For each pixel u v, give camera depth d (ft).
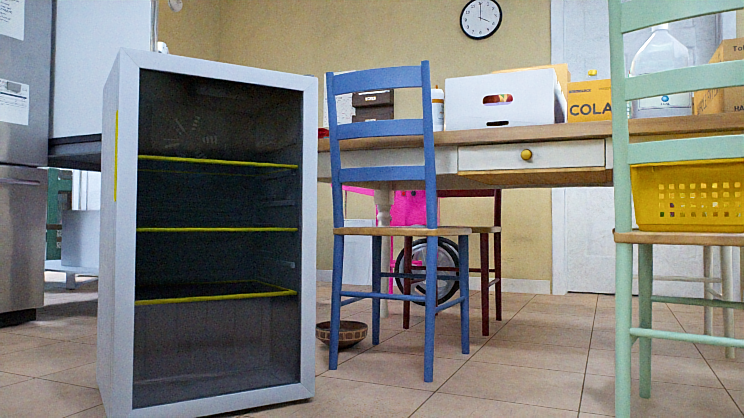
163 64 4.050
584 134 5.003
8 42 7.603
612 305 10.208
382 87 5.346
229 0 15.581
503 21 12.387
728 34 10.562
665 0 3.536
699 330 7.863
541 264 11.873
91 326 7.862
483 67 12.538
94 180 14.722
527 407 4.532
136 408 3.912
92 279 13.206
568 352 6.471
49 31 8.162
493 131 5.342
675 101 4.894
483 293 7.403
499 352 6.448
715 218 3.846
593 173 5.402
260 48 15.087
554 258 11.722
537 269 11.904
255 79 4.416
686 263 11.113
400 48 13.390
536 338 7.244
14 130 7.671
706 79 3.444
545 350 6.565
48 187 19.257
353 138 5.574
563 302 10.553
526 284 11.943
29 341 6.867
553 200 11.770
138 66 3.962
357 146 5.938
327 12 14.260
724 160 3.745
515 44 12.260
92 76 7.886
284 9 14.809
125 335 3.871
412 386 5.091
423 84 5.229
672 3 3.507
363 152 6.104
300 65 14.542
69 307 9.556
